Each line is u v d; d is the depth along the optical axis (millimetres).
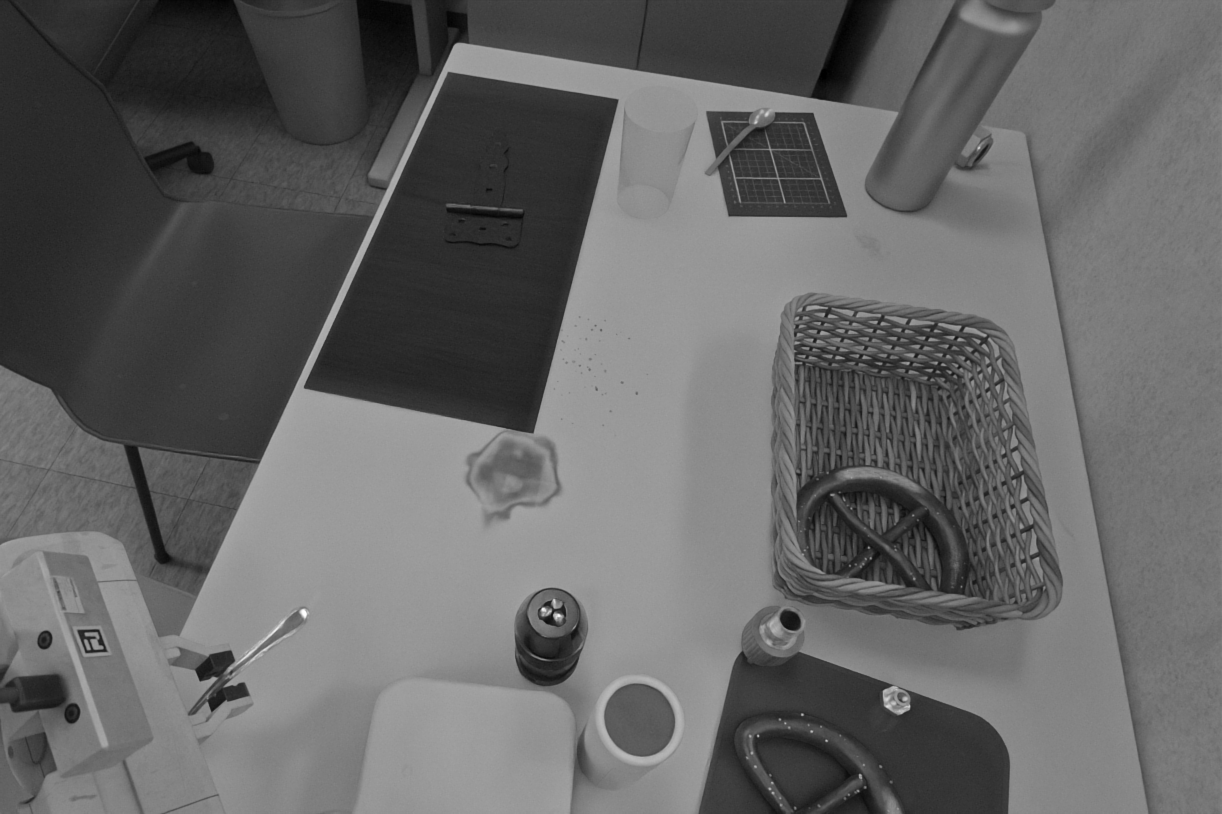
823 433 619
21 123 855
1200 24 595
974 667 531
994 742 503
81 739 266
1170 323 562
